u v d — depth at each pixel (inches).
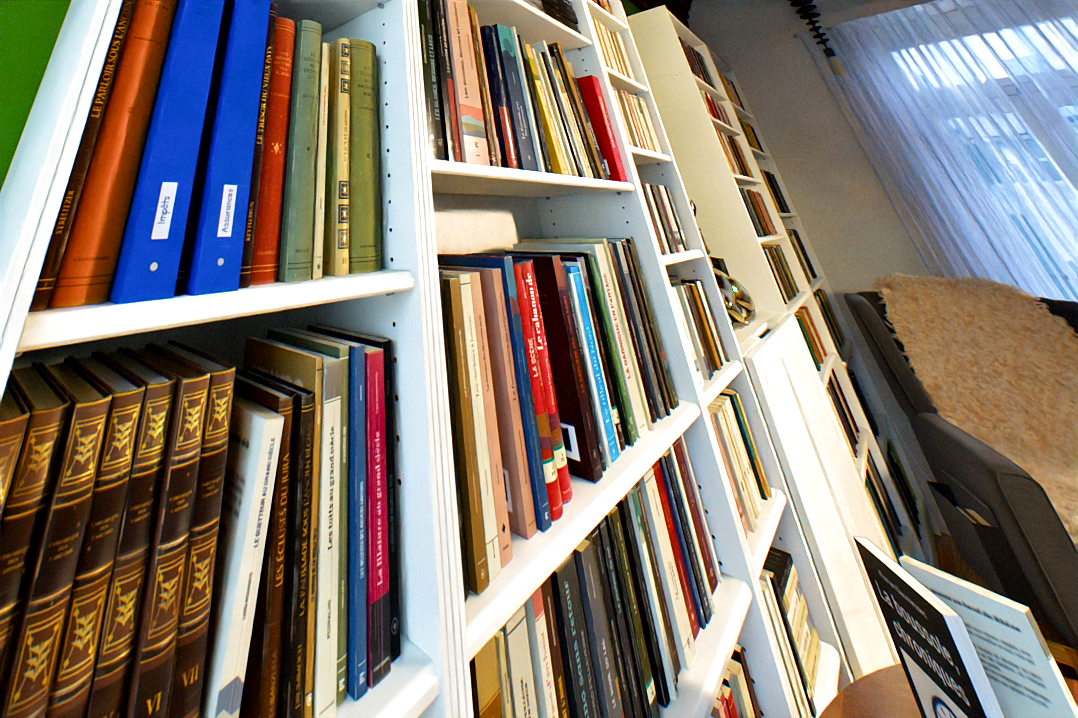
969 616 21.63
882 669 25.46
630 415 28.10
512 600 16.48
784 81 116.28
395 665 13.86
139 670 10.29
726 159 72.59
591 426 24.65
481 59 31.07
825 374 65.91
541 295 28.03
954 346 74.07
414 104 23.00
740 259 67.24
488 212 40.46
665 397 31.51
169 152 14.43
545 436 21.86
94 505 10.91
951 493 63.41
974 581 69.77
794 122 112.38
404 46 24.32
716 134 74.58
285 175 18.13
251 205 16.08
